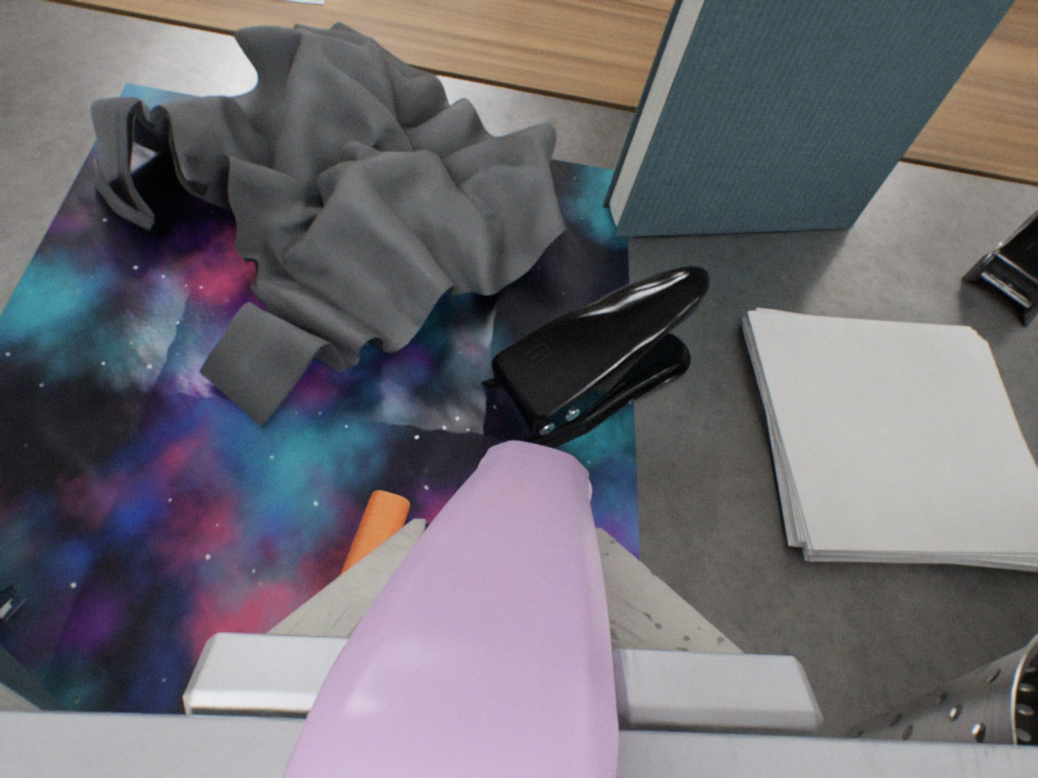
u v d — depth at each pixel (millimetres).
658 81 443
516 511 104
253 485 375
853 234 560
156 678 322
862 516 415
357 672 69
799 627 388
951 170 632
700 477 425
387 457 397
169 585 343
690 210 507
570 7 655
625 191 495
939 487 434
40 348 396
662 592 125
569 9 653
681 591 387
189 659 328
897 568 416
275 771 83
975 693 270
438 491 392
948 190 609
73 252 431
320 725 65
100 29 536
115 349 402
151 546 351
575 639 79
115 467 369
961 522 424
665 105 432
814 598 398
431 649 73
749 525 414
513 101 574
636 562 131
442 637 74
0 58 504
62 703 311
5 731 84
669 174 476
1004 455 455
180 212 459
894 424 453
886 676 382
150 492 364
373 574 123
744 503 421
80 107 493
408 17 607
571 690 72
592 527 112
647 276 501
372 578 122
